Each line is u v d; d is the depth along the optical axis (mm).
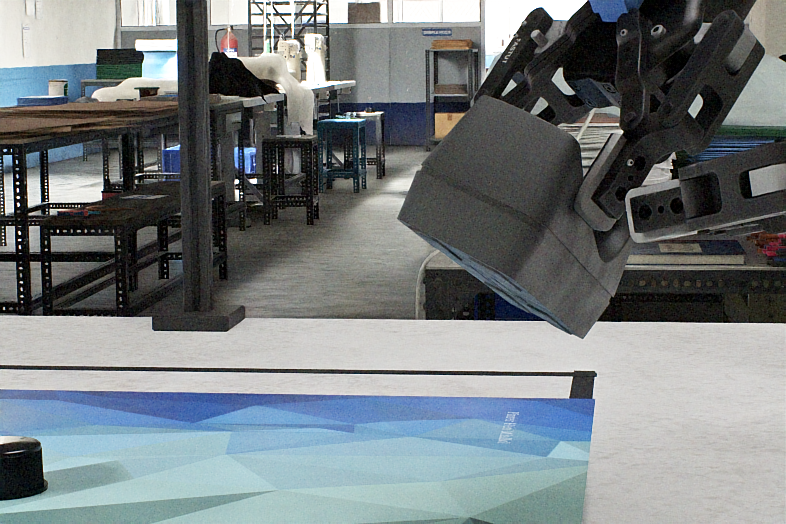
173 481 888
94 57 17959
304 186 12598
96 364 1217
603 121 3408
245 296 7722
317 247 9520
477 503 839
